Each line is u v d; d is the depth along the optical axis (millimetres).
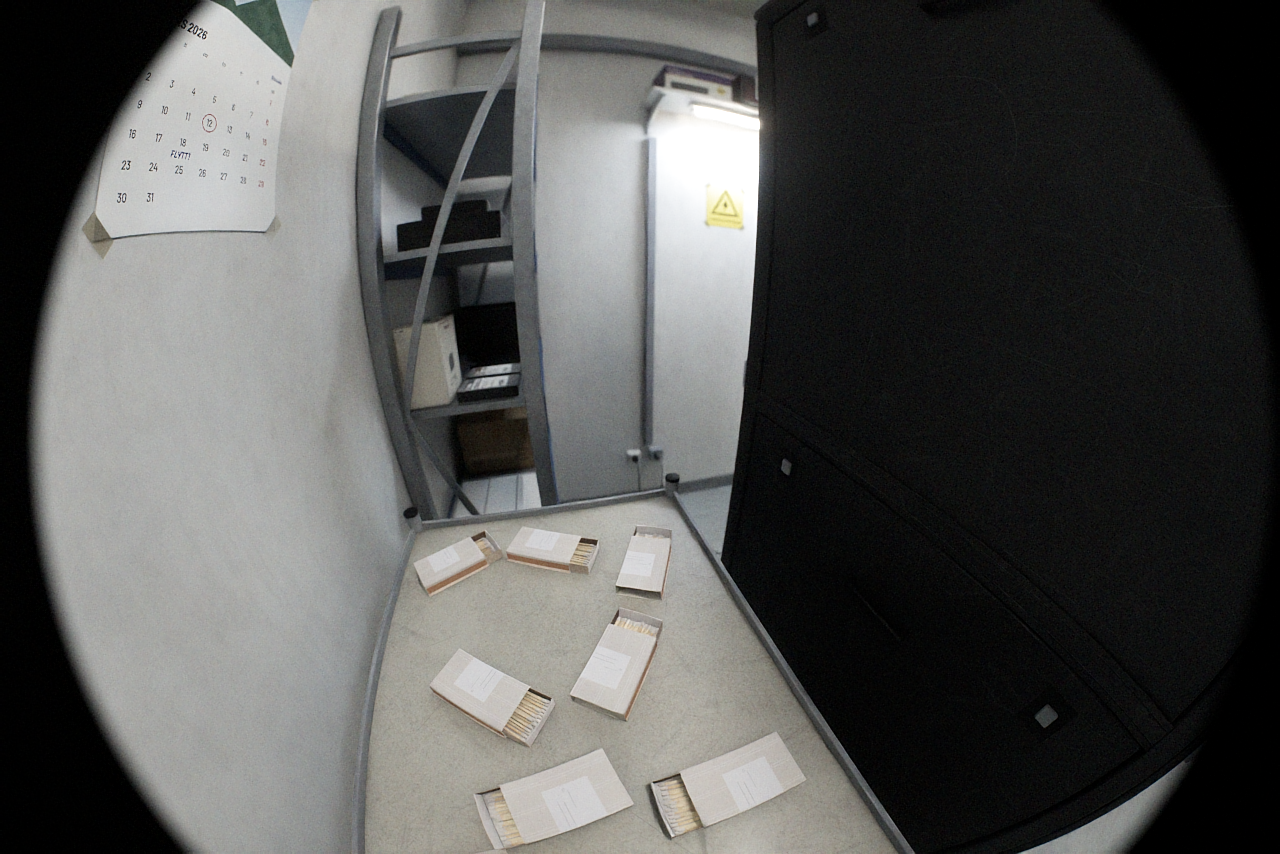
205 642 115
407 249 574
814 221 496
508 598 466
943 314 325
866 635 481
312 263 356
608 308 1547
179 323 125
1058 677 168
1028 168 165
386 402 635
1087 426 176
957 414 329
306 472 358
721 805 218
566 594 483
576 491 1893
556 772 237
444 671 327
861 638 492
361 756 204
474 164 905
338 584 384
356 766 191
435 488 941
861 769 440
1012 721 205
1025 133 147
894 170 326
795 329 602
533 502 1071
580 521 635
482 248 623
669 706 336
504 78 448
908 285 364
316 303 384
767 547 776
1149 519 106
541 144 1146
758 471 786
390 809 170
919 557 391
